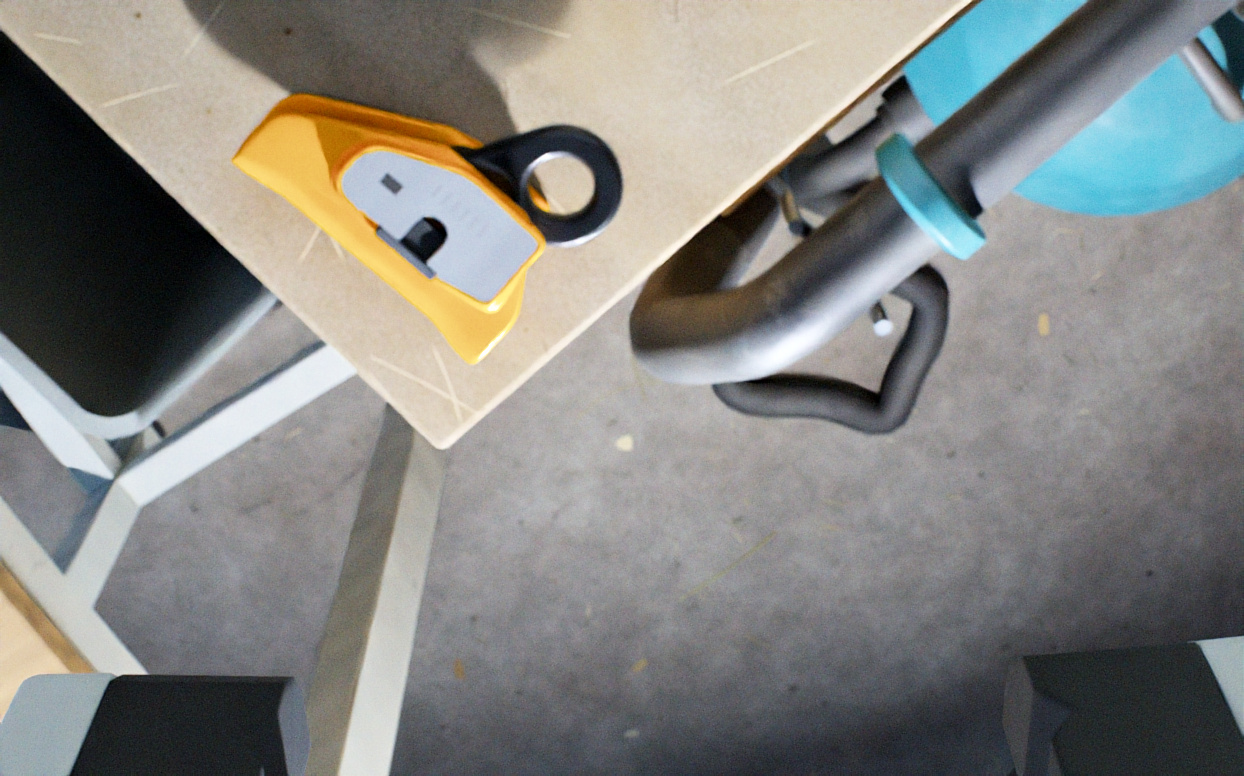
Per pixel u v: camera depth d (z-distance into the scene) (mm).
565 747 1788
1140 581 1712
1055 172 1160
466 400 667
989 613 1726
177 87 617
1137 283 1586
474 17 608
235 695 91
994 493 1672
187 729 88
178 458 1503
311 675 1753
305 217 637
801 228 661
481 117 623
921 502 1676
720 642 1737
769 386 1604
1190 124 1109
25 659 668
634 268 646
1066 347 1611
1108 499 1675
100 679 93
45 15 605
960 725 1779
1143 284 1586
